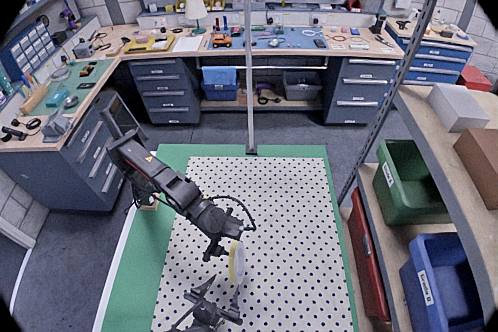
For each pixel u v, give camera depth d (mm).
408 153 928
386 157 850
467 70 2460
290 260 884
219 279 847
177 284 838
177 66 2063
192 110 2443
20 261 1755
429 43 2058
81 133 1575
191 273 861
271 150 1220
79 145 1558
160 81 2181
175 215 1007
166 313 778
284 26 2198
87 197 1792
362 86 2172
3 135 1309
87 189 1699
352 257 1266
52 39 1831
